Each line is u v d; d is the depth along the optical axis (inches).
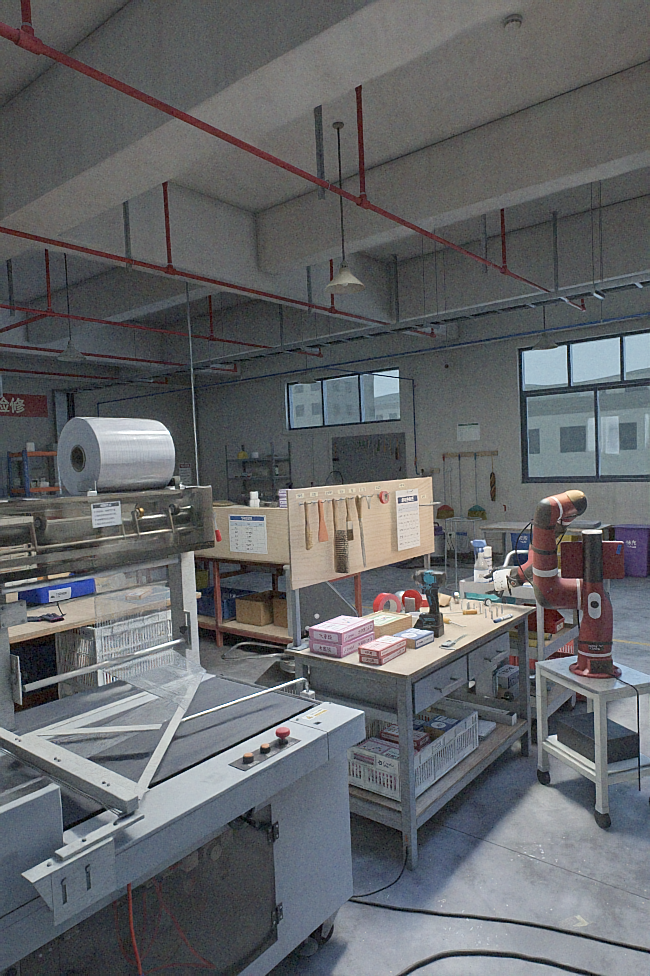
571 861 94.40
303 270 262.99
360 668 95.62
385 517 125.02
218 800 60.07
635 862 93.52
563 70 159.51
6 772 66.03
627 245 245.21
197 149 134.92
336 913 80.94
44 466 412.85
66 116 145.98
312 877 75.64
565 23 141.99
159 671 97.11
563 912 84.01
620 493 318.66
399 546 126.28
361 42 102.62
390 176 203.99
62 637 142.57
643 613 234.19
